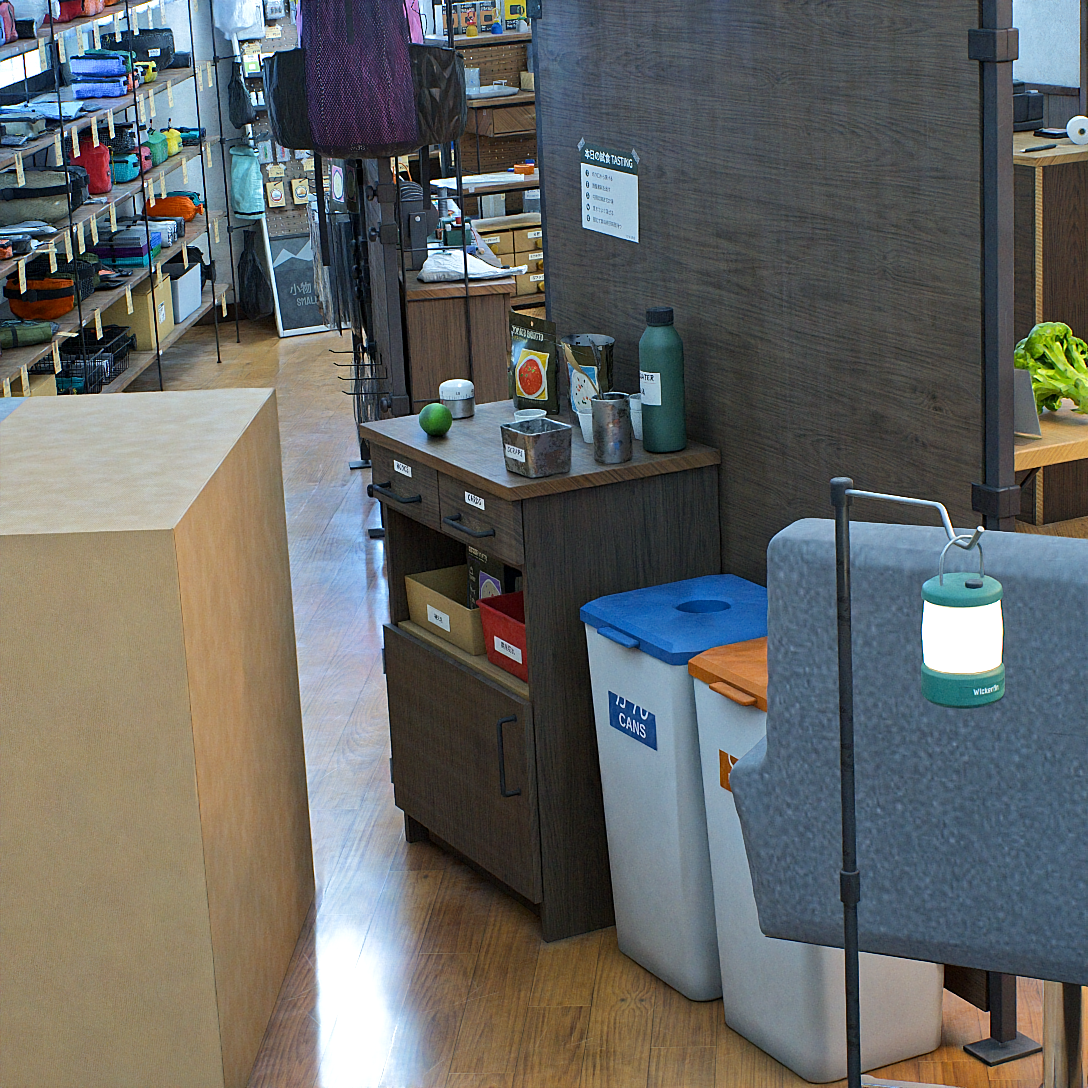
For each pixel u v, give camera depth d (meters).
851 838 2.475
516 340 4.833
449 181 7.843
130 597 3.700
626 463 4.397
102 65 8.402
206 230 9.386
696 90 4.334
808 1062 3.970
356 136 5.831
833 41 3.965
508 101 9.050
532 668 4.390
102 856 3.808
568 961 4.444
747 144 4.224
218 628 3.965
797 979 3.942
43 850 3.810
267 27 9.864
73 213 7.887
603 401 4.374
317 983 4.411
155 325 8.566
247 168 9.673
